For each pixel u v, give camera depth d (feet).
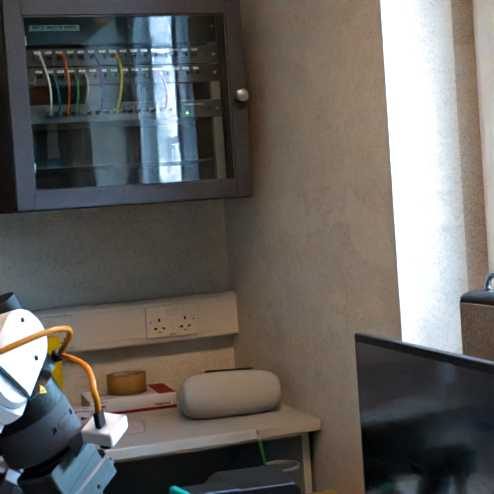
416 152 6.770
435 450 5.095
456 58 6.856
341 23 7.240
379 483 5.712
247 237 9.406
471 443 4.773
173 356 9.832
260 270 9.152
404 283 6.753
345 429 7.703
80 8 8.140
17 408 3.491
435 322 6.828
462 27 6.868
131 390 8.968
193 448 7.786
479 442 4.708
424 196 6.792
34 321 3.639
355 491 7.621
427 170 6.797
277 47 8.382
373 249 7.042
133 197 8.291
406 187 6.750
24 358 3.548
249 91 9.067
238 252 9.671
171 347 9.825
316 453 8.266
